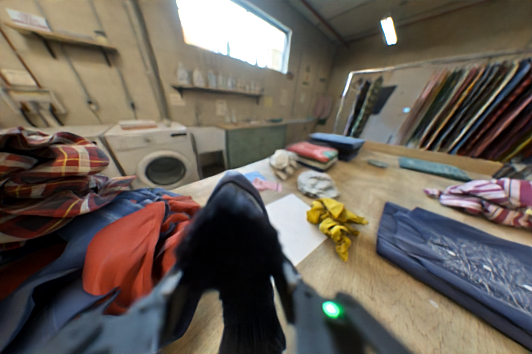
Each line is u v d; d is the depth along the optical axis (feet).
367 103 4.542
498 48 7.749
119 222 0.673
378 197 1.844
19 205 0.528
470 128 3.254
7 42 3.402
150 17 4.829
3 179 0.499
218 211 0.190
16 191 0.510
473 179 2.449
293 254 1.089
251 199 0.322
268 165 2.721
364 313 0.175
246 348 0.346
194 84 6.553
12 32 3.433
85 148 0.672
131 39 4.739
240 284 0.321
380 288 0.901
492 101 2.940
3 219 0.489
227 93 7.835
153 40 5.095
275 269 0.250
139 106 5.556
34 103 3.835
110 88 4.858
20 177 0.509
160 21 5.025
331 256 1.085
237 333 0.368
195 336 0.689
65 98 4.323
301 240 1.206
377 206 1.670
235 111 8.659
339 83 14.338
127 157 3.938
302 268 0.997
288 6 8.241
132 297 0.521
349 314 0.173
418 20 8.743
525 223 1.374
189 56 6.001
